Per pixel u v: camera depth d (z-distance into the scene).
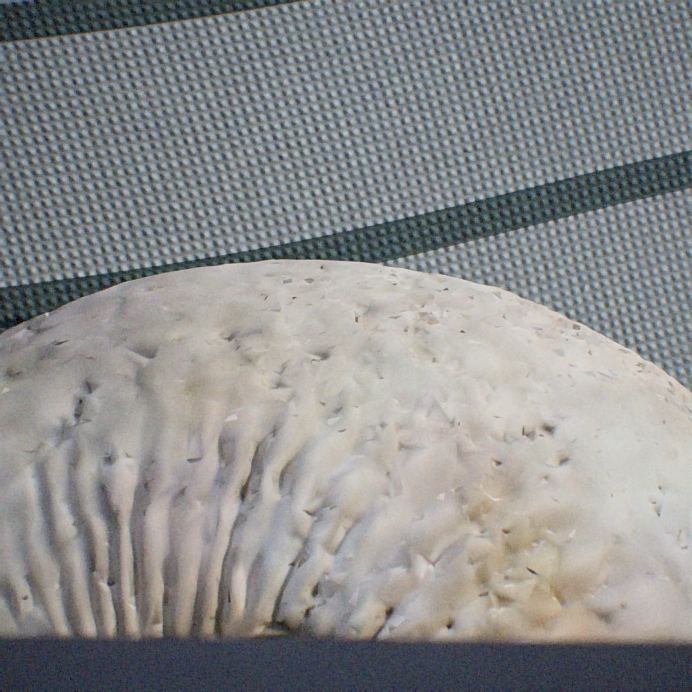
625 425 0.213
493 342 0.215
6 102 0.249
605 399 0.214
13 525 0.205
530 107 0.258
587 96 0.259
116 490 0.204
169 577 0.202
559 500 0.206
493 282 0.255
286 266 0.223
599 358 0.219
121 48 0.252
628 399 0.216
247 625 0.200
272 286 0.219
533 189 0.257
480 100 0.257
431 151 0.256
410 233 0.254
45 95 0.250
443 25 0.258
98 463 0.207
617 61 0.260
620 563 0.204
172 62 0.252
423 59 0.257
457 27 0.258
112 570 0.202
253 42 0.254
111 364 0.213
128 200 0.250
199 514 0.203
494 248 0.255
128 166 0.250
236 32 0.254
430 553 0.201
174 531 0.202
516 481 0.206
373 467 0.204
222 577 0.201
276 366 0.211
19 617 0.202
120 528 0.203
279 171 0.253
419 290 0.221
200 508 0.203
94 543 0.202
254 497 0.203
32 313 0.246
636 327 0.256
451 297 0.220
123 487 0.204
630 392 0.217
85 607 0.201
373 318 0.216
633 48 0.261
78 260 0.248
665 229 0.258
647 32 0.261
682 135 0.260
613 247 0.257
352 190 0.254
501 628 0.198
